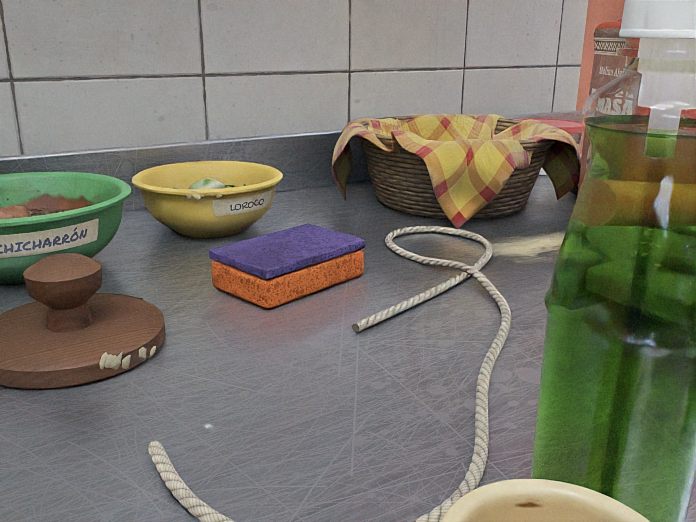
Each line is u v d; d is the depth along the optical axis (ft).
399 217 2.371
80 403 1.172
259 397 1.197
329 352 1.368
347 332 1.460
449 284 1.698
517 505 0.665
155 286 1.709
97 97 2.339
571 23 3.531
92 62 2.300
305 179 2.771
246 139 2.579
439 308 1.592
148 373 1.277
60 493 0.945
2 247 1.550
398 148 2.253
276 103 2.721
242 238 2.111
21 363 1.201
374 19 2.867
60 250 1.630
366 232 2.189
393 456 1.035
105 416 1.133
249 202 2.027
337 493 0.951
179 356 1.344
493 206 2.332
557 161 2.601
